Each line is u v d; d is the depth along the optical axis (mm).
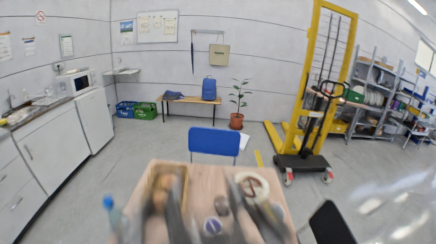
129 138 2243
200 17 2319
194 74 2779
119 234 79
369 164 2041
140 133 2408
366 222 1126
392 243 823
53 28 1158
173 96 2755
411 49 2187
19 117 848
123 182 1483
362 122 2687
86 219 989
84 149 1535
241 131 2779
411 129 2343
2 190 464
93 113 1675
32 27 860
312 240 1063
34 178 804
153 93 2942
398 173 1773
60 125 1155
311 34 1306
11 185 556
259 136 2672
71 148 1317
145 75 2773
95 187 1328
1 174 480
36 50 1007
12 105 814
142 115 2818
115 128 2453
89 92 1617
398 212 1124
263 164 2016
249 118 3170
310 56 1388
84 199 1160
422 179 1539
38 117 877
